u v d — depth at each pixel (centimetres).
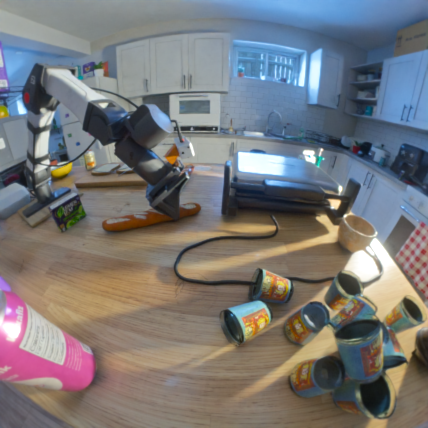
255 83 180.1
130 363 14.9
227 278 26.9
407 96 74.5
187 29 146.1
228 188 36.2
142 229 37.4
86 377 10.7
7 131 48.2
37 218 37.6
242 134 172.7
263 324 17.3
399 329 12.2
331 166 174.6
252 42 151.6
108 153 180.4
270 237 34.9
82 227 37.2
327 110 183.3
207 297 23.9
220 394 12.5
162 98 201.8
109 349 16.0
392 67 79.4
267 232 36.8
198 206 42.0
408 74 66.3
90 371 11.6
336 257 29.2
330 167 175.5
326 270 26.8
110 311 20.7
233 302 23.1
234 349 17.2
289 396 11.3
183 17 132.5
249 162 45.2
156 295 23.9
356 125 183.6
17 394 34.8
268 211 44.2
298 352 15.8
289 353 15.9
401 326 12.0
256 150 70.8
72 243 32.1
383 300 18.9
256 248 32.7
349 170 156.3
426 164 72.9
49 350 7.8
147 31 147.1
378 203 113.1
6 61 100.1
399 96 83.2
